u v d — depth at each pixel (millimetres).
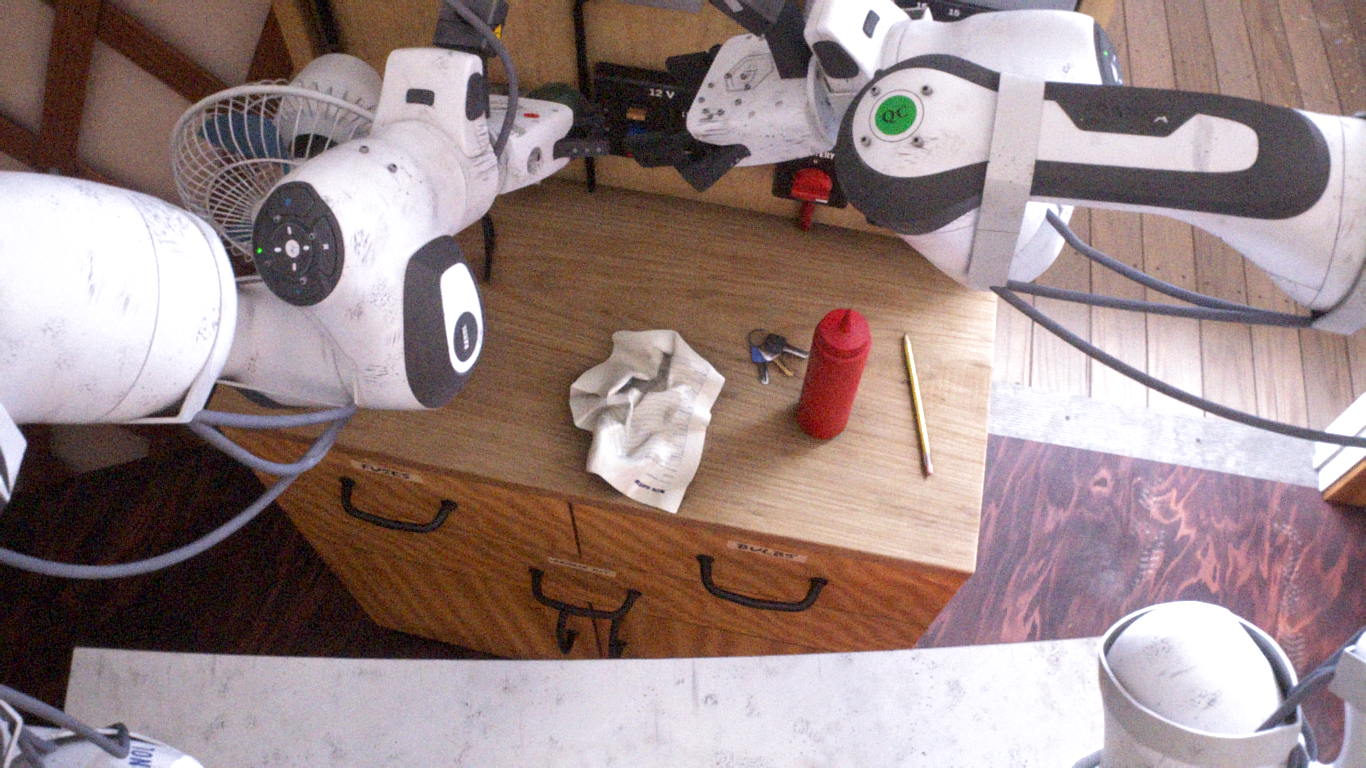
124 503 2019
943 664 948
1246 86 2681
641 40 1048
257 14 1221
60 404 392
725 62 746
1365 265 444
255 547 1981
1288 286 489
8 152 1275
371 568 1527
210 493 2035
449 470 1089
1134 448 2108
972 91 513
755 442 1103
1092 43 565
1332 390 2193
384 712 918
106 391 406
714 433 1107
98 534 1983
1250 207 449
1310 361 2230
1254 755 523
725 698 931
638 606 1371
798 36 671
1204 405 544
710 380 1098
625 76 1073
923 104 518
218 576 1949
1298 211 443
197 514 2012
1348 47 2806
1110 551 2001
